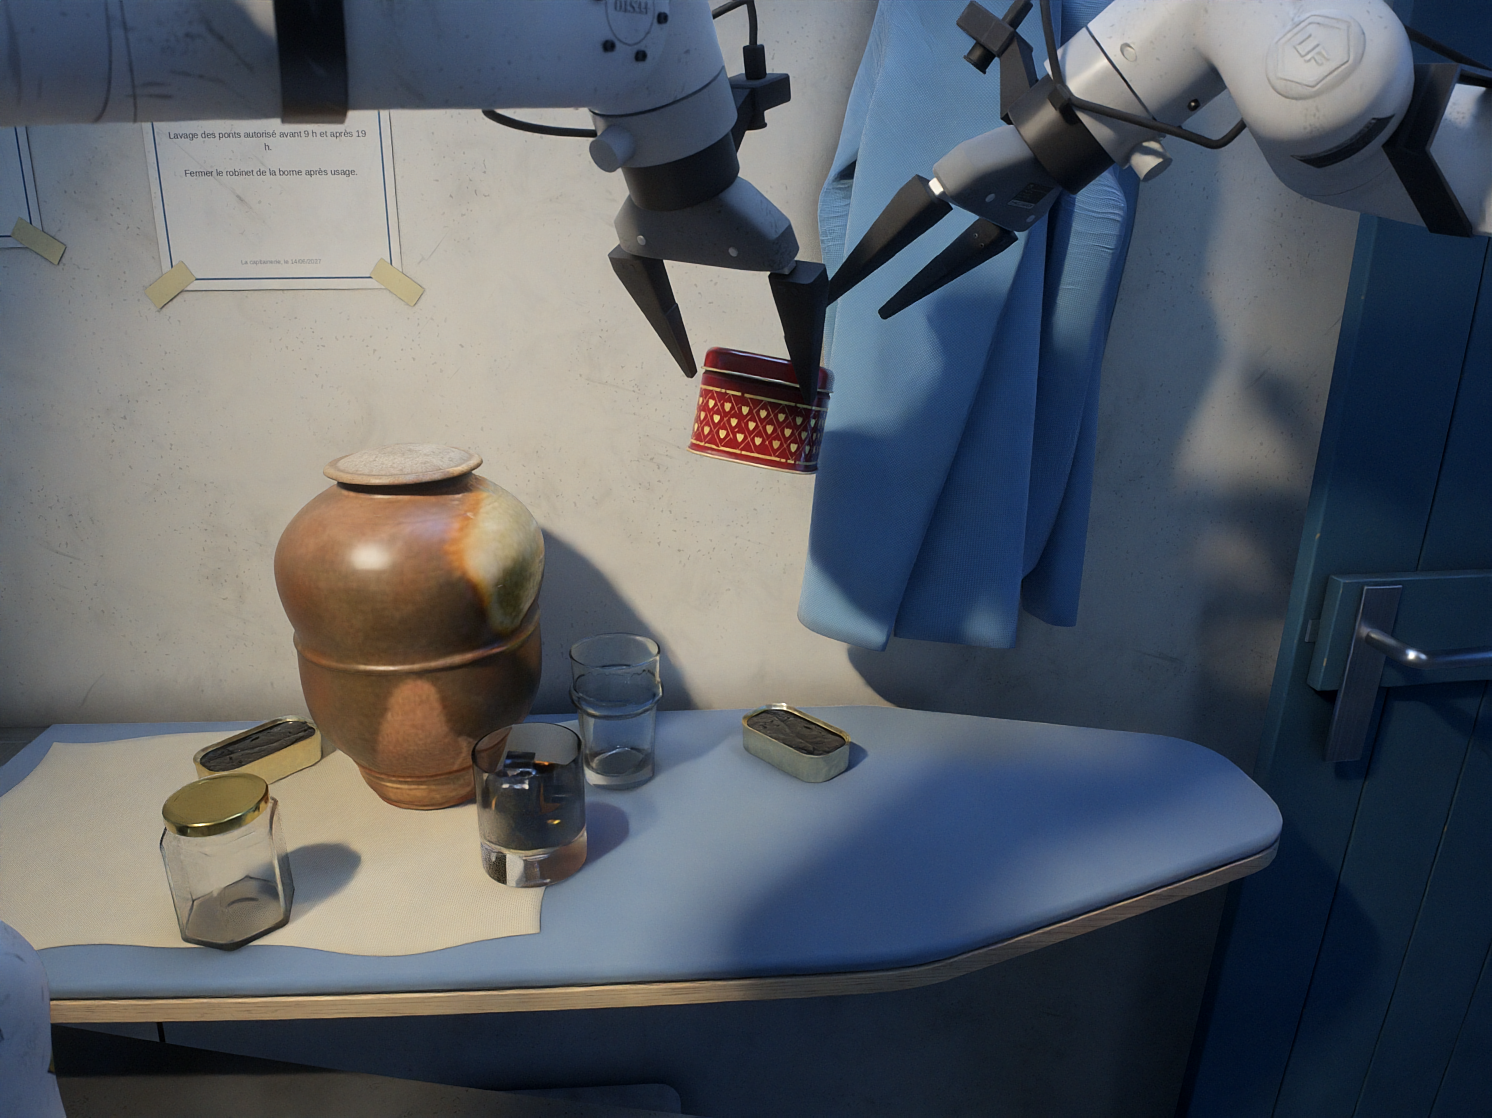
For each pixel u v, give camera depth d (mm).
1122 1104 1225
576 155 813
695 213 522
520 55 333
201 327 829
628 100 460
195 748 866
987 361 755
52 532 873
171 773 825
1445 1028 1056
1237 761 1068
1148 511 962
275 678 938
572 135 505
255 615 916
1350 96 404
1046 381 804
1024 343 762
